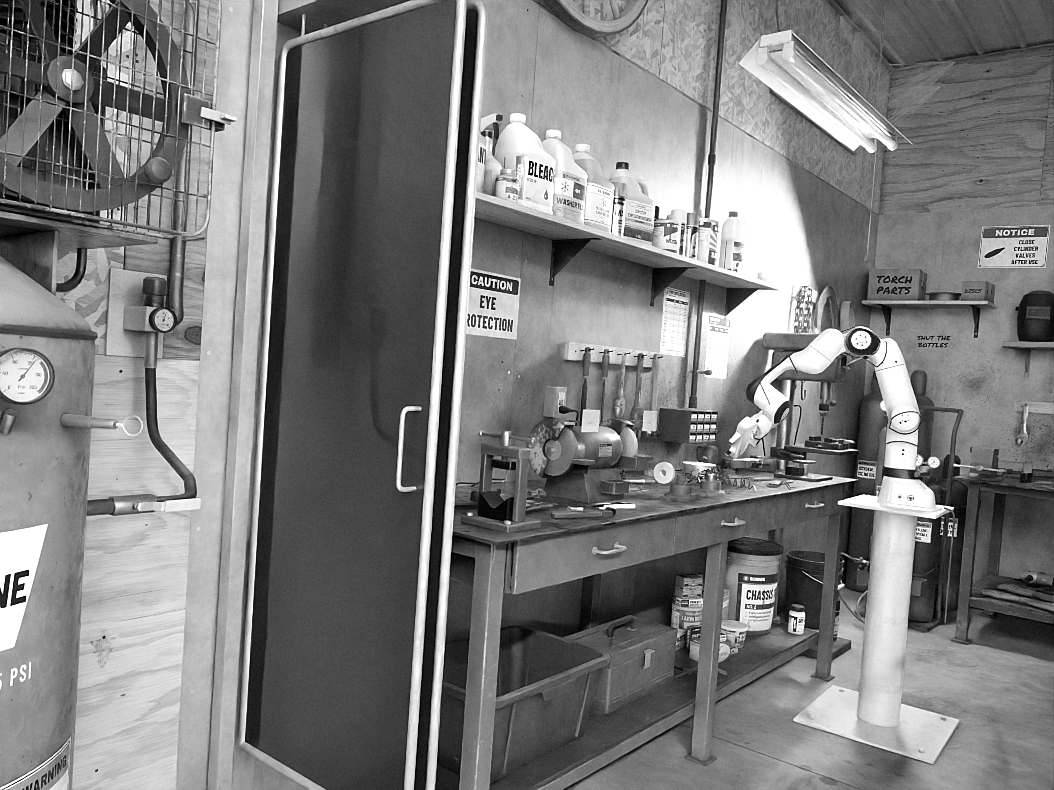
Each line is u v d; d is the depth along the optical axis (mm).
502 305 2680
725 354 3932
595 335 3099
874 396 5294
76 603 1193
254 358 1948
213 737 1969
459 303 1666
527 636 2635
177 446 1872
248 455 1955
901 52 5225
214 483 1948
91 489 1734
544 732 2263
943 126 5276
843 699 3393
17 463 1039
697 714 2779
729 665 3148
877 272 5280
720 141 3737
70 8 1140
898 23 4815
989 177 5108
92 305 1707
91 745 1774
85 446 1189
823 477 3506
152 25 1187
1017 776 2832
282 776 2161
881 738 3033
